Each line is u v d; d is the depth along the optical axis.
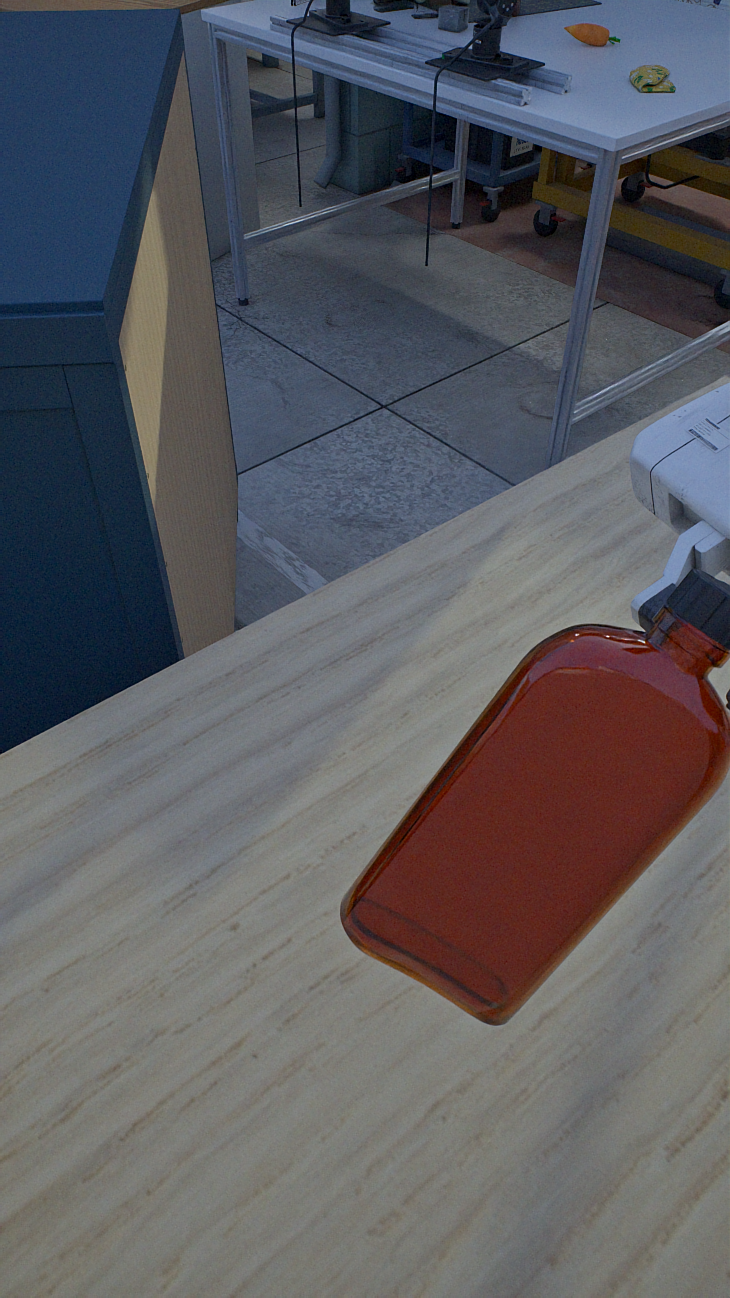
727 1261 0.543
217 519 1.637
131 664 1.082
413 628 0.921
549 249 3.429
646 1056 0.625
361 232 3.552
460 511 2.295
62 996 0.656
